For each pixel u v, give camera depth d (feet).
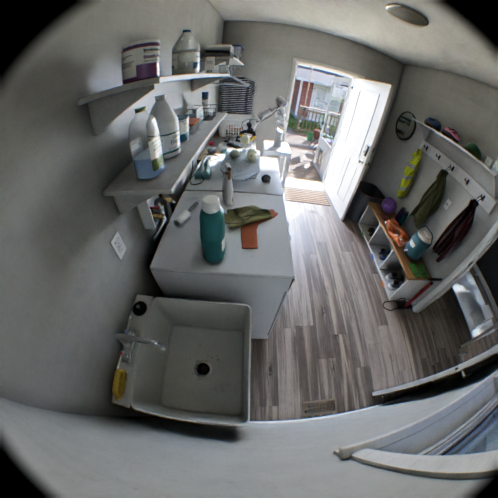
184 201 4.111
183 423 2.935
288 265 3.284
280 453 1.394
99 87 1.211
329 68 6.047
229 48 3.491
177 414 2.275
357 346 5.642
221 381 3.267
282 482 0.724
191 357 3.478
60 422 0.730
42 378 0.888
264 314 4.226
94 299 1.929
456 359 5.161
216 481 0.710
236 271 3.109
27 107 0.477
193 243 3.380
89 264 1.836
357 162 7.261
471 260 4.018
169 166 2.326
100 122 1.383
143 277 3.331
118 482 0.386
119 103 1.283
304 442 1.786
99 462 0.493
